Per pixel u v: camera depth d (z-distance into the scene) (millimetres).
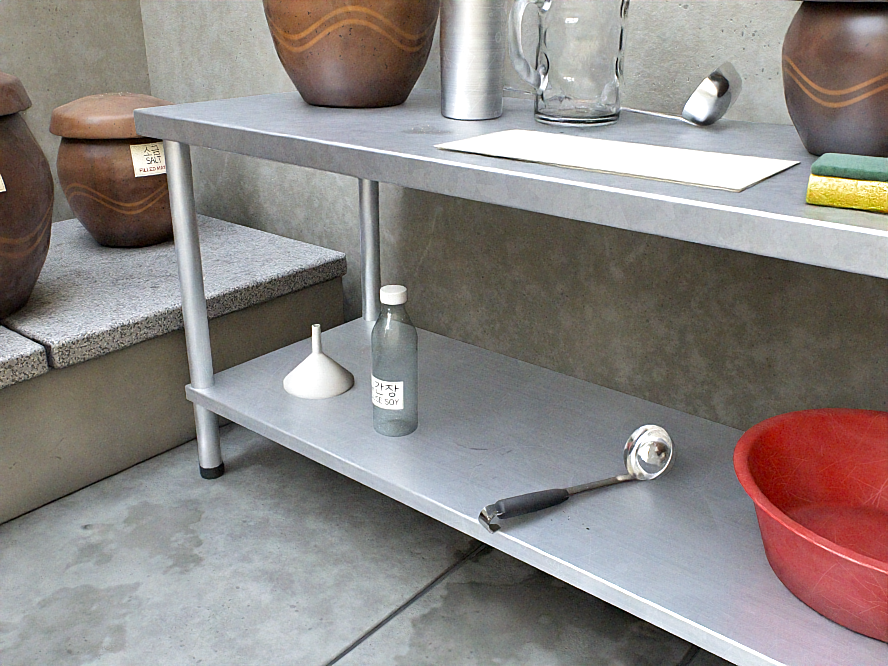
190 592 1140
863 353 1158
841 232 641
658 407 1289
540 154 875
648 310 1346
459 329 1614
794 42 852
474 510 1035
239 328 1532
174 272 1551
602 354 1425
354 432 1212
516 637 1065
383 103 1214
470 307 1581
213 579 1165
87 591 1142
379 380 1170
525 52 1354
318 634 1068
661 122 1103
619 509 1039
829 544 794
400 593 1139
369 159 928
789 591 902
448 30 1080
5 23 1744
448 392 1332
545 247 1436
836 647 827
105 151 1582
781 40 1111
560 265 1427
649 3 1206
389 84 1192
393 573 1178
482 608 1114
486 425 1234
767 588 906
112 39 1922
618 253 1351
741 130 1045
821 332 1185
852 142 844
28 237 1285
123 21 1931
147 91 2016
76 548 1227
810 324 1192
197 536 1254
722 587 907
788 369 1230
